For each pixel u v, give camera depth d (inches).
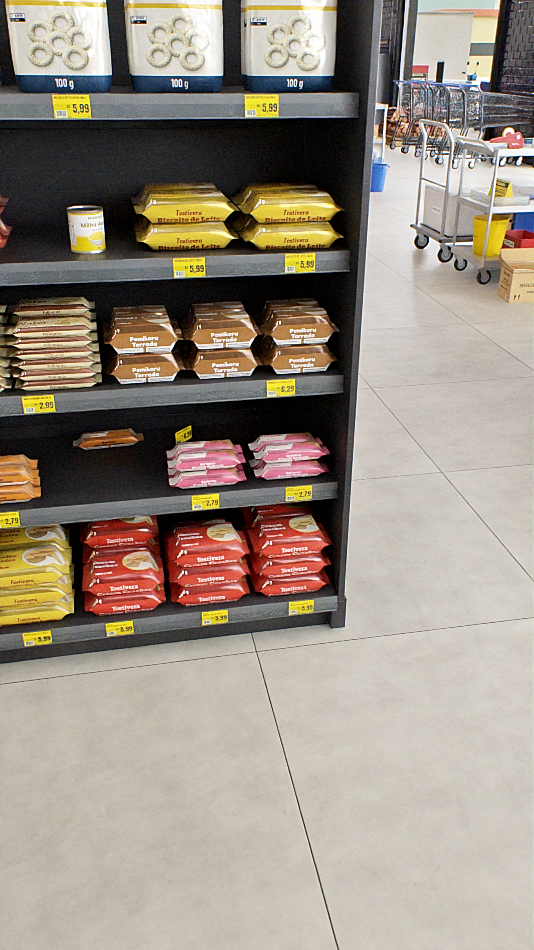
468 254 215.01
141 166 75.11
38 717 72.75
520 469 116.84
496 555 96.65
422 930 55.33
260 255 65.13
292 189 68.54
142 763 68.07
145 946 54.26
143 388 68.51
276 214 64.49
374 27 57.26
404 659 79.90
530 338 171.18
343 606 82.21
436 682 77.00
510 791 65.71
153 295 80.94
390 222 289.99
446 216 229.42
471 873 59.16
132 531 79.25
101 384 69.19
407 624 84.82
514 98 416.66
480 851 60.78
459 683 76.90
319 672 78.15
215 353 69.24
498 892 57.85
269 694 75.43
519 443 124.70
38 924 55.61
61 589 75.42
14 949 54.10
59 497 73.79
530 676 77.84
